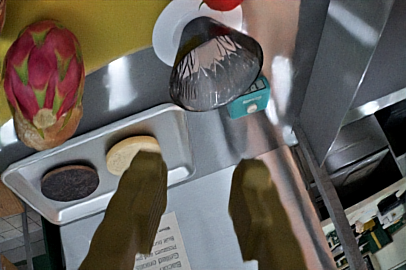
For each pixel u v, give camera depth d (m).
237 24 0.438
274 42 0.525
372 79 0.724
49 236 2.163
